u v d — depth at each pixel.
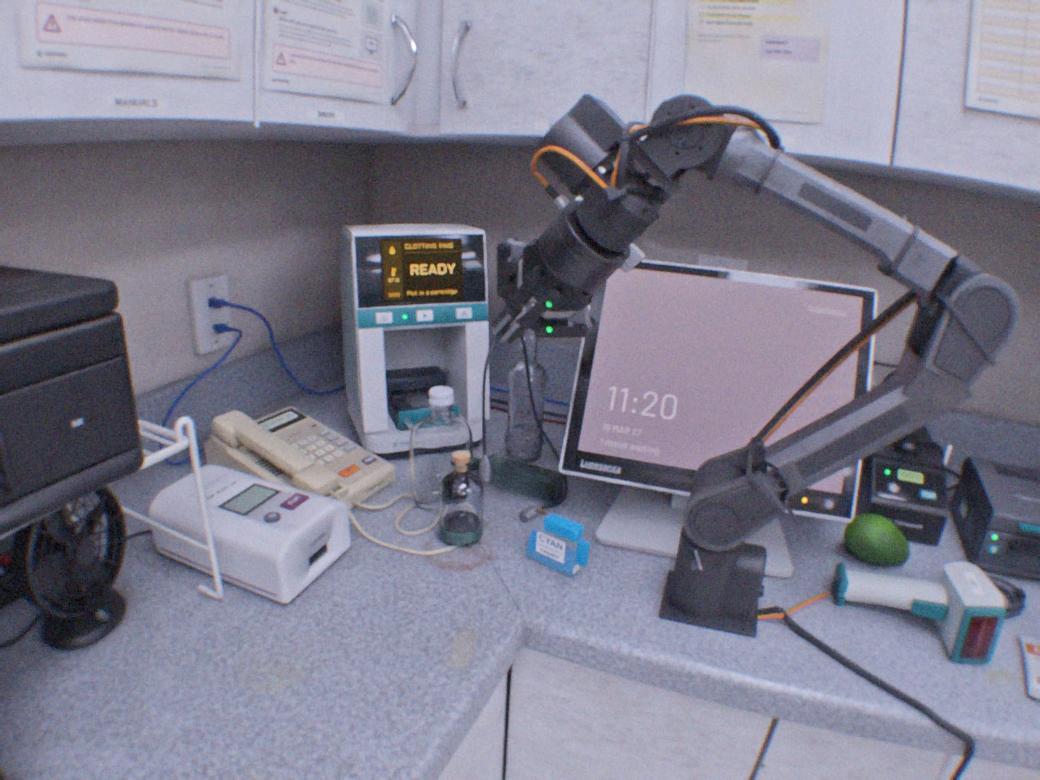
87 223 0.701
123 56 0.405
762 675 0.526
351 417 0.996
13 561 0.432
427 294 0.867
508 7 0.716
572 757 0.671
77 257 0.698
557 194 0.559
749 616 0.588
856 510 0.813
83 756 0.387
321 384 1.184
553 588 0.644
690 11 0.638
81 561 0.484
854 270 0.941
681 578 0.599
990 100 0.538
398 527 0.732
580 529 0.647
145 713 0.439
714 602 0.589
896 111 0.604
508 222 1.151
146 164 0.764
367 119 0.709
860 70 0.590
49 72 0.356
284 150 1.005
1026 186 0.554
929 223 0.871
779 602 0.627
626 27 0.673
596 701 0.629
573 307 0.600
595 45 0.693
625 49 0.682
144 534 0.677
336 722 0.460
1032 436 0.871
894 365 0.914
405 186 1.211
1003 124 0.545
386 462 0.839
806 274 0.974
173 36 0.442
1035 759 0.428
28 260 0.635
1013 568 0.647
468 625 0.583
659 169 0.491
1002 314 0.407
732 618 0.595
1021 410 0.887
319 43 0.602
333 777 0.411
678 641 0.571
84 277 0.418
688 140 0.464
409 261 0.850
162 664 0.493
